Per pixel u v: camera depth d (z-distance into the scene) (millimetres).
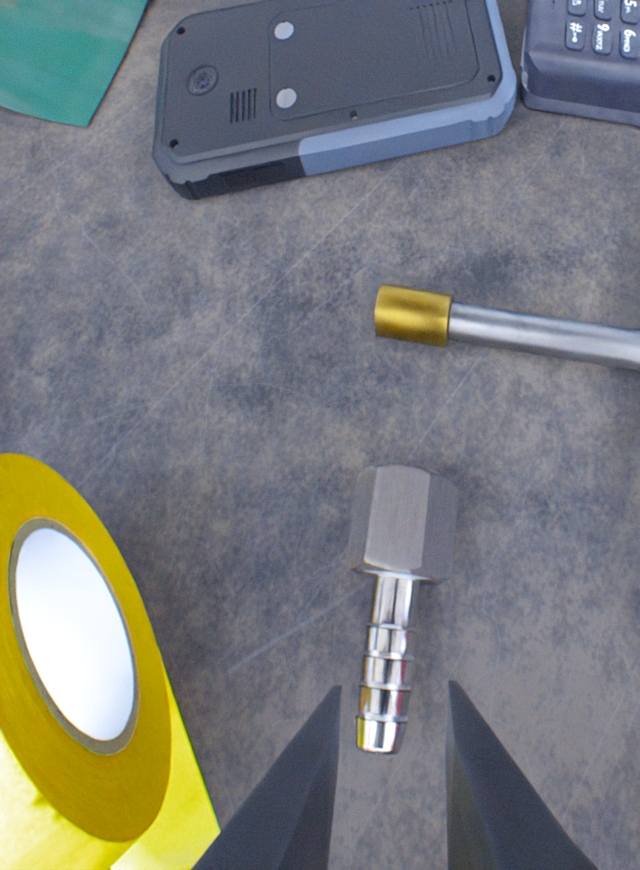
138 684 136
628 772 144
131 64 234
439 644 154
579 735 147
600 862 137
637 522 168
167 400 179
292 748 86
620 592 161
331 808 92
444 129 210
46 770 98
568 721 148
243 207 208
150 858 135
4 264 196
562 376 186
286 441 175
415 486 147
